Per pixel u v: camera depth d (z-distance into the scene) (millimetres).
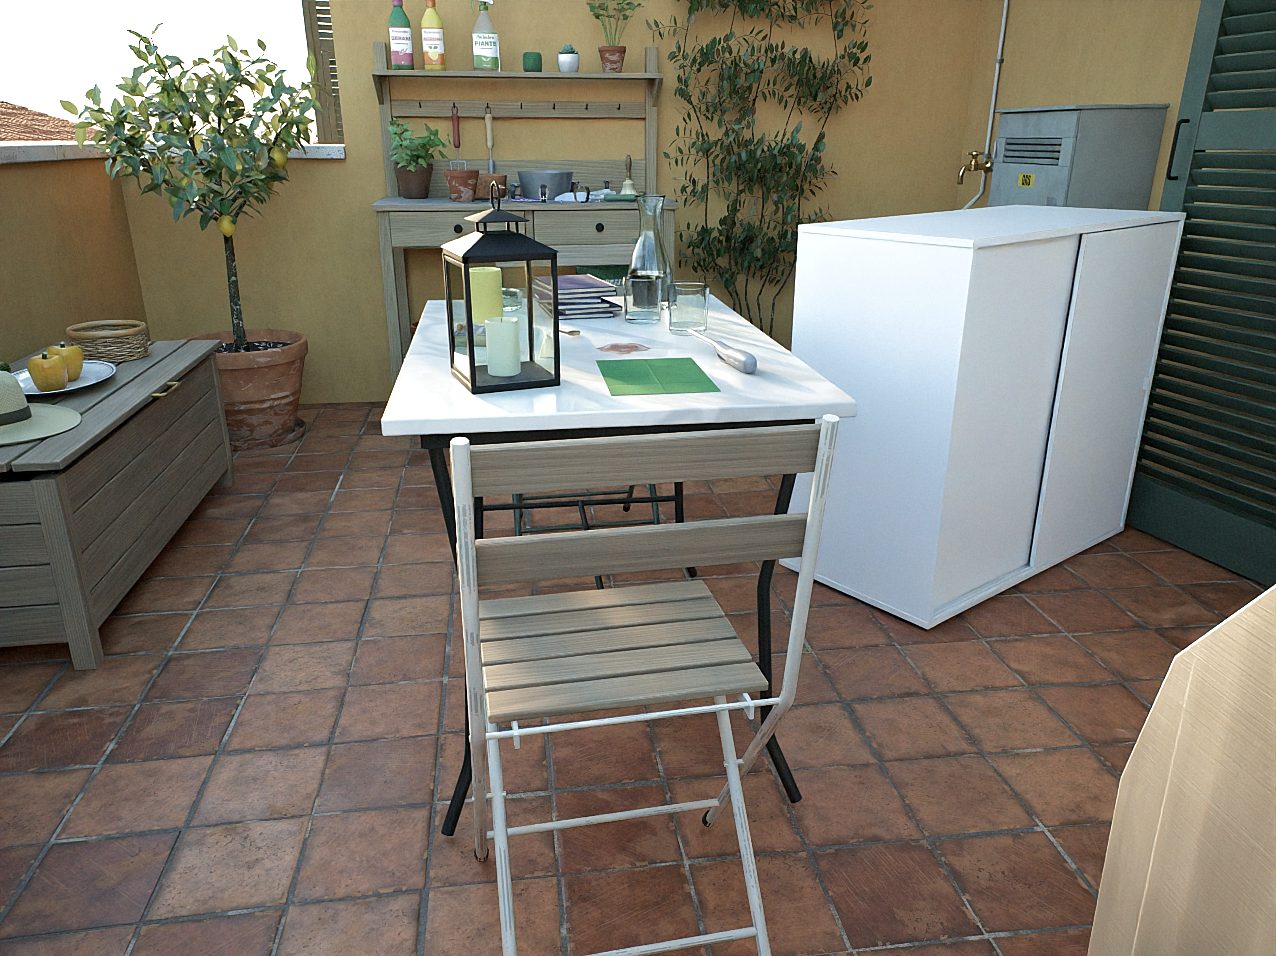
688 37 3887
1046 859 1567
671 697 1188
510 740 1863
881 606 2349
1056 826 1642
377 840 1604
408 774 1766
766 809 1674
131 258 3839
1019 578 2484
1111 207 3018
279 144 3338
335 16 3689
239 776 1765
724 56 3858
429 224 3517
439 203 3533
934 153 4184
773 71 3920
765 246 4072
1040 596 2444
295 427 3814
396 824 1640
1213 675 210
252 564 2622
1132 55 3085
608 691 1192
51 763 1809
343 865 1551
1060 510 2537
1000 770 1780
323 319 4058
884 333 2169
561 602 1418
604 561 1039
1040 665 2129
